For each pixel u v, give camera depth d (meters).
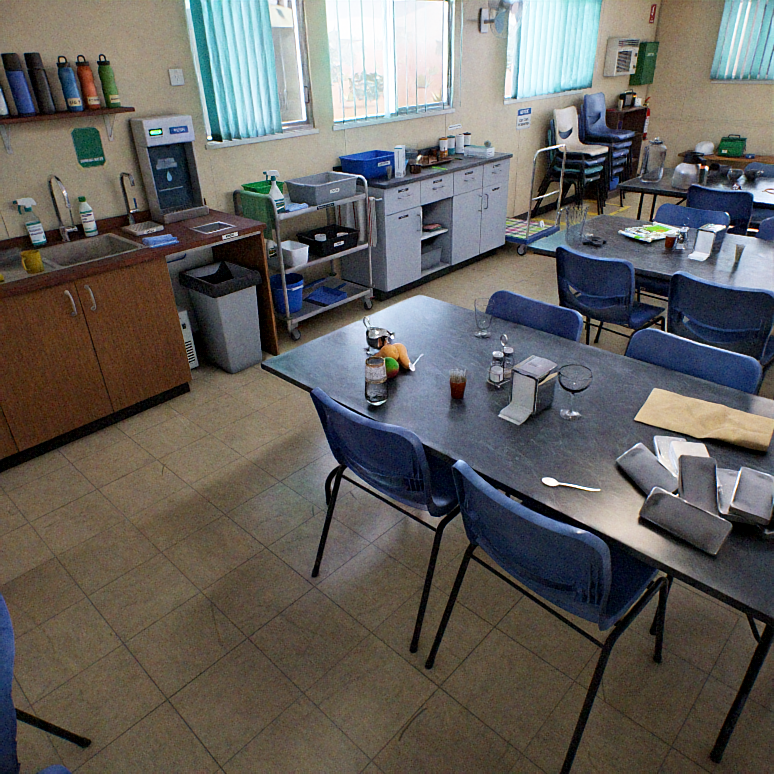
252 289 3.608
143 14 3.235
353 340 2.370
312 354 2.273
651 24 7.386
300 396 3.468
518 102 5.922
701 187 4.191
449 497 1.967
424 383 2.051
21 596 2.244
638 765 1.654
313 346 2.334
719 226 3.085
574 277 3.140
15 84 2.800
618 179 7.489
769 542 1.362
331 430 1.990
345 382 2.075
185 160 3.613
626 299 2.985
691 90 7.514
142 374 3.226
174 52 3.414
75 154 3.213
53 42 2.981
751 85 7.072
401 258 4.598
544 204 6.905
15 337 2.711
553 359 2.175
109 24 3.134
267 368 2.207
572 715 1.782
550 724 1.761
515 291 4.809
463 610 2.125
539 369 1.809
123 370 3.139
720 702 1.803
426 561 2.331
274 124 3.944
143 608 2.177
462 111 5.362
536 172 6.565
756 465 1.606
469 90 5.340
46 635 2.089
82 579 2.307
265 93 3.789
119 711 1.839
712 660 1.924
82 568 2.357
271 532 2.499
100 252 3.341
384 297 4.719
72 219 3.253
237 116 3.660
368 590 2.216
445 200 4.872
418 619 1.959
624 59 6.924
